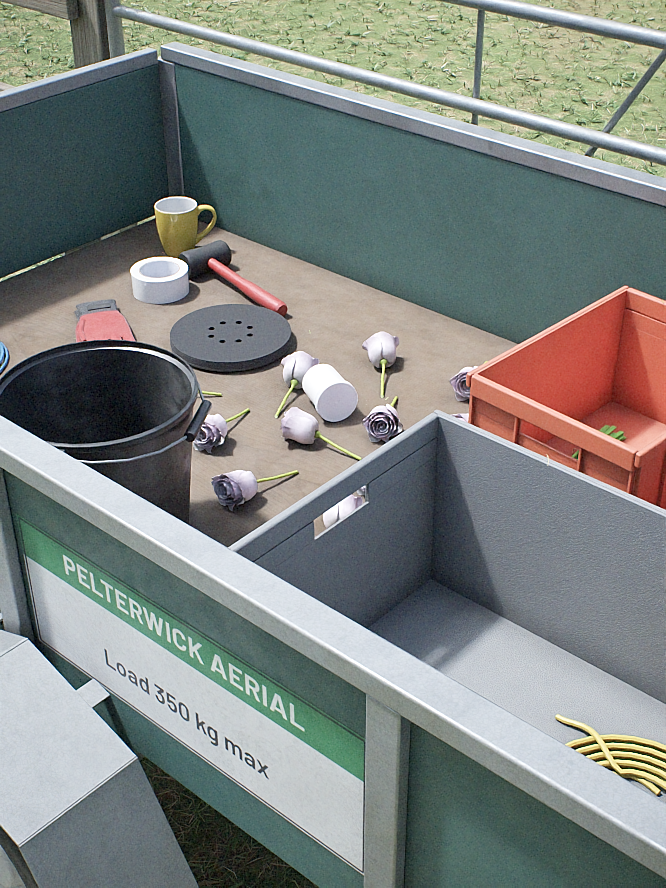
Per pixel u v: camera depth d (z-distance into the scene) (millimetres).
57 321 2419
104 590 1410
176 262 2522
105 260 2642
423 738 1121
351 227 2503
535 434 2017
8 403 1747
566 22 2469
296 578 1503
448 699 1071
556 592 1610
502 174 2200
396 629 1681
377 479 1560
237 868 1925
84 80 2537
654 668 1552
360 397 2185
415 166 2324
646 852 954
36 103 2470
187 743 1435
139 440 1616
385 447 1554
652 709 1558
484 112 2692
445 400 2176
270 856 1943
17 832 1379
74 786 1431
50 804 1409
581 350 2014
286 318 2426
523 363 1903
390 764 1141
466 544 1686
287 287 2536
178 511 1765
